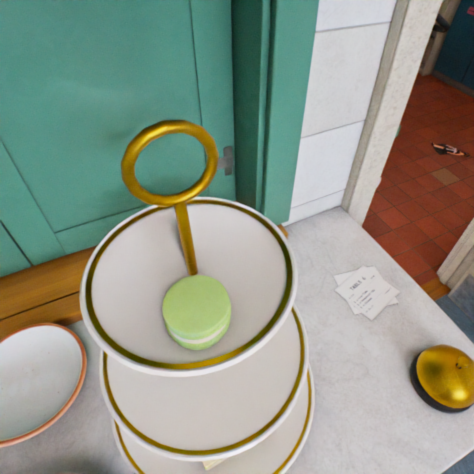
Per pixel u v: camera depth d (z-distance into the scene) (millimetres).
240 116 533
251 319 235
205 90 500
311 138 551
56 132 448
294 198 636
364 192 690
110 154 504
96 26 387
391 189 2291
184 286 226
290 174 562
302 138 543
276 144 503
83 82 422
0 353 449
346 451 420
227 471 383
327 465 410
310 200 664
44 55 383
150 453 394
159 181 575
